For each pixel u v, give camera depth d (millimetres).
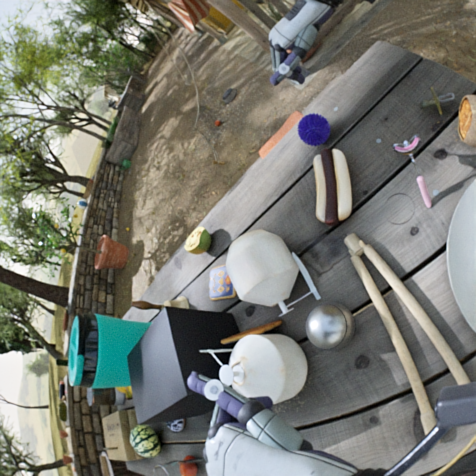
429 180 292
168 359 376
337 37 1494
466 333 205
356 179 393
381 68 390
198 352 393
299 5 247
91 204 4570
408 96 337
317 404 325
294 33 268
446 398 70
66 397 2280
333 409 303
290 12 265
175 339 386
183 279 735
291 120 928
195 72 4036
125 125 6013
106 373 506
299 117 901
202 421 498
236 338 395
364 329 315
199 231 665
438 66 289
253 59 2425
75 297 3204
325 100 493
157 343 418
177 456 520
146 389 408
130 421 681
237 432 133
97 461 1905
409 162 333
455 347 210
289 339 363
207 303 613
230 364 340
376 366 283
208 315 483
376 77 397
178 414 412
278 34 281
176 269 786
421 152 321
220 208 689
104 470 1505
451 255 235
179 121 3668
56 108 8271
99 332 536
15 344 10383
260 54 2340
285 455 110
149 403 387
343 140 433
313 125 431
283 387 291
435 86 295
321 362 348
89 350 492
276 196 534
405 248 302
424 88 313
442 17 785
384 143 363
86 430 2102
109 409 2501
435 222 275
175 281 770
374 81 400
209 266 666
